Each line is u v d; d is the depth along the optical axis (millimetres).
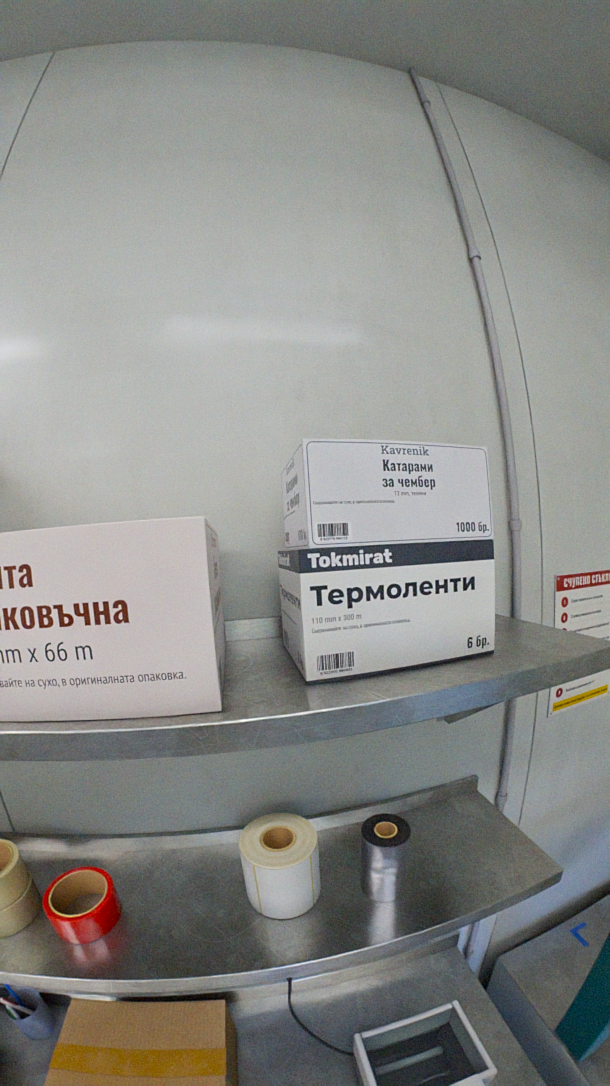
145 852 482
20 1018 363
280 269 489
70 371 442
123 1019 386
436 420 549
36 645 240
